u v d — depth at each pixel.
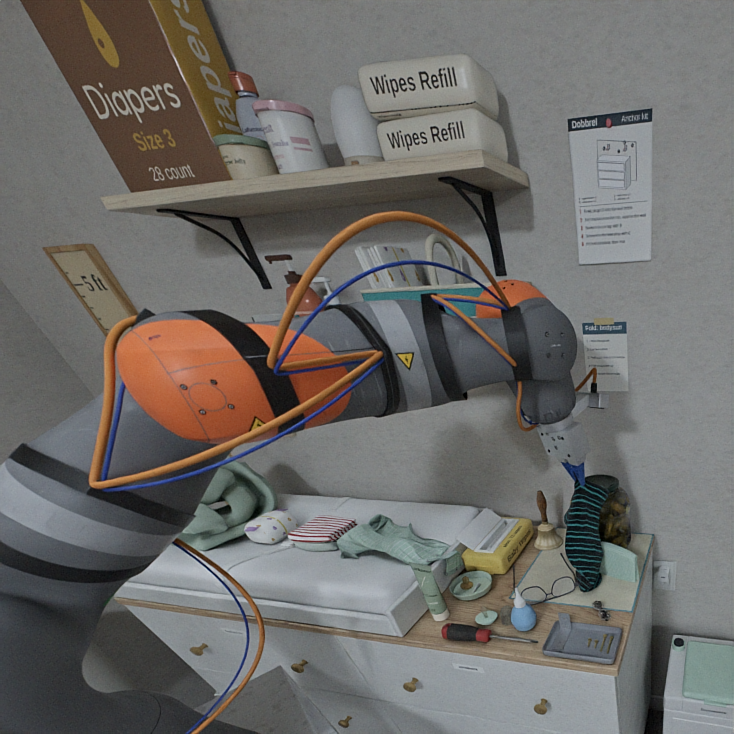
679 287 0.784
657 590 1.270
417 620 0.860
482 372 0.551
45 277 1.059
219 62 0.698
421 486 1.217
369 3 0.645
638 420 0.958
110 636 1.361
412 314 0.502
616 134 0.675
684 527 1.110
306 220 0.851
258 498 1.131
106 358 0.385
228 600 0.877
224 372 0.384
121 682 1.101
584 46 0.625
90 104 0.698
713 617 1.289
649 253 0.759
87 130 0.835
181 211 0.781
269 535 1.000
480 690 0.882
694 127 0.652
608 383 0.921
